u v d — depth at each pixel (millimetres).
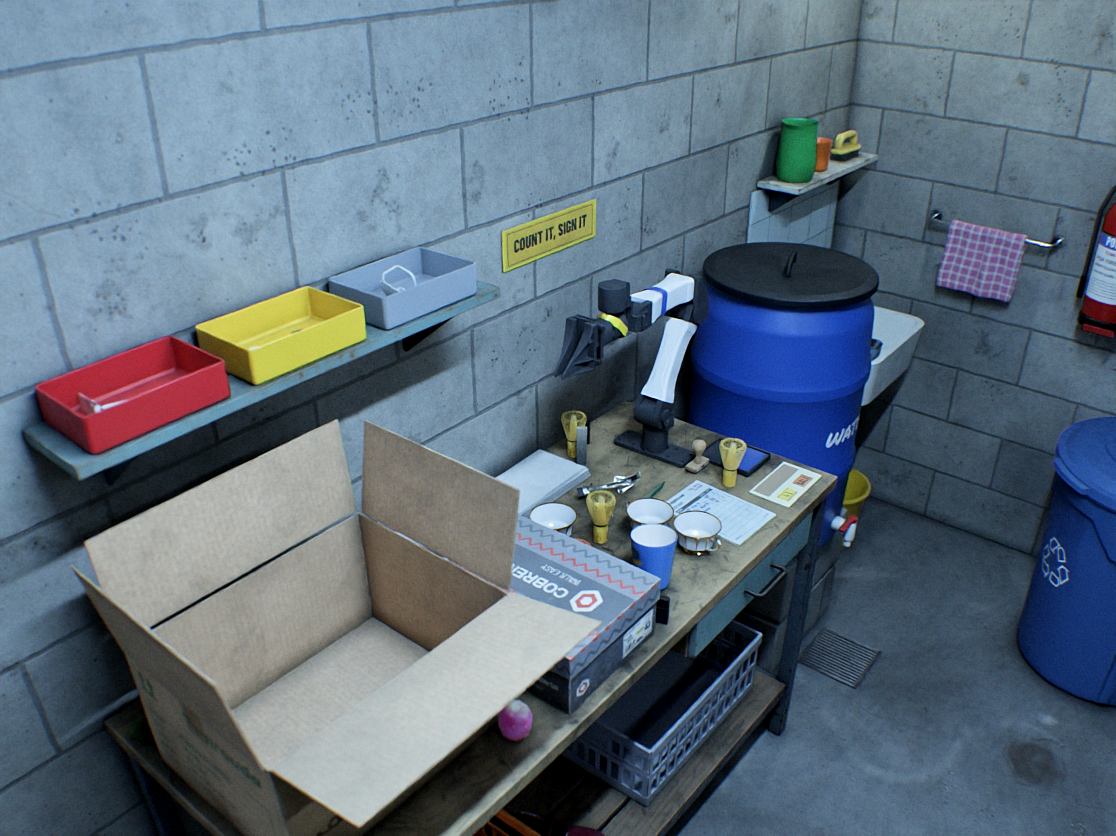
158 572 1367
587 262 2211
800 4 2609
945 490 3436
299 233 1550
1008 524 3324
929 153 2987
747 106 2558
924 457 3440
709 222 2597
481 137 1807
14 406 1263
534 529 1798
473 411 2061
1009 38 2688
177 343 1399
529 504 2068
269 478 1486
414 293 1576
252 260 1496
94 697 1517
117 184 1278
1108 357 2874
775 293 2300
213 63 1329
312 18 1431
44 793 1492
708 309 2211
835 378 2385
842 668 2837
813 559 2301
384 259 1695
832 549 2893
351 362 1736
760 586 2027
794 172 2699
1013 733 2589
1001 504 3312
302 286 1591
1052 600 2668
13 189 1168
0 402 1245
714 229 2632
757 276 2413
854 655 2885
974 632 2966
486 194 1870
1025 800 2384
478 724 1169
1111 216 2577
